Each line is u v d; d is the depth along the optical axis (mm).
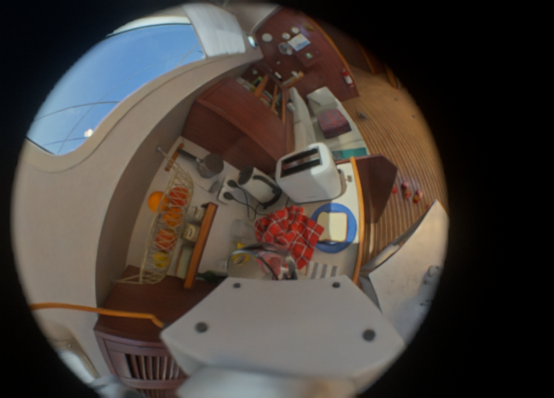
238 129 425
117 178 166
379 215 433
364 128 602
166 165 506
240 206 765
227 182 664
